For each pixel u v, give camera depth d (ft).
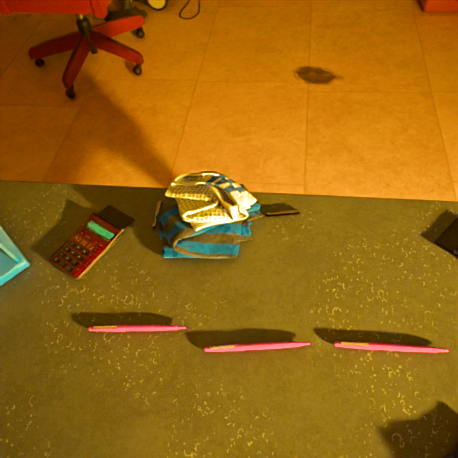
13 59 8.193
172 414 1.729
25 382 1.862
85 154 6.421
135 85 7.334
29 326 2.019
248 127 6.445
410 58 7.080
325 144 6.086
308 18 8.091
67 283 2.141
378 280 1.995
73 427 1.734
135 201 2.421
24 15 9.195
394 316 1.886
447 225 2.138
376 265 2.042
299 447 1.618
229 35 7.993
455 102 6.354
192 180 2.219
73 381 1.845
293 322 1.912
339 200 2.293
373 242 2.119
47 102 7.277
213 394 1.760
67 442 1.703
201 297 2.027
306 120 6.419
